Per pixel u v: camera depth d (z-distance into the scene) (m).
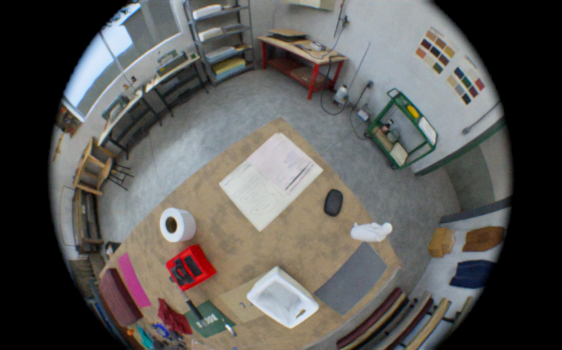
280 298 0.466
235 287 0.489
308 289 0.498
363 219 0.609
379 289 0.474
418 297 0.814
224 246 0.553
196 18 0.800
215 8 0.788
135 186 1.439
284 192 0.643
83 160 0.643
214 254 0.536
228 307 0.445
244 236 0.573
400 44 0.692
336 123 1.860
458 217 0.943
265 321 0.428
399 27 0.511
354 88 1.792
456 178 1.488
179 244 0.534
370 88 1.552
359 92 1.769
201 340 0.322
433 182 1.638
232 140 1.707
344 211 0.621
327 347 0.809
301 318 0.340
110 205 1.268
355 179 1.593
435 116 0.900
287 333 0.400
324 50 1.404
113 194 1.345
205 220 0.585
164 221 0.469
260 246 0.562
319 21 1.204
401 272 1.171
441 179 1.673
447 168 1.689
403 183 1.602
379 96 1.516
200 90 2.077
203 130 1.757
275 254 0.553
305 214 0.614
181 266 0.414
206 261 0.499
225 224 0.586
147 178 1.494
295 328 0.413
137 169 1.531
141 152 1.633
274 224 0.596
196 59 1.320
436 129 0.974
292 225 0.597
